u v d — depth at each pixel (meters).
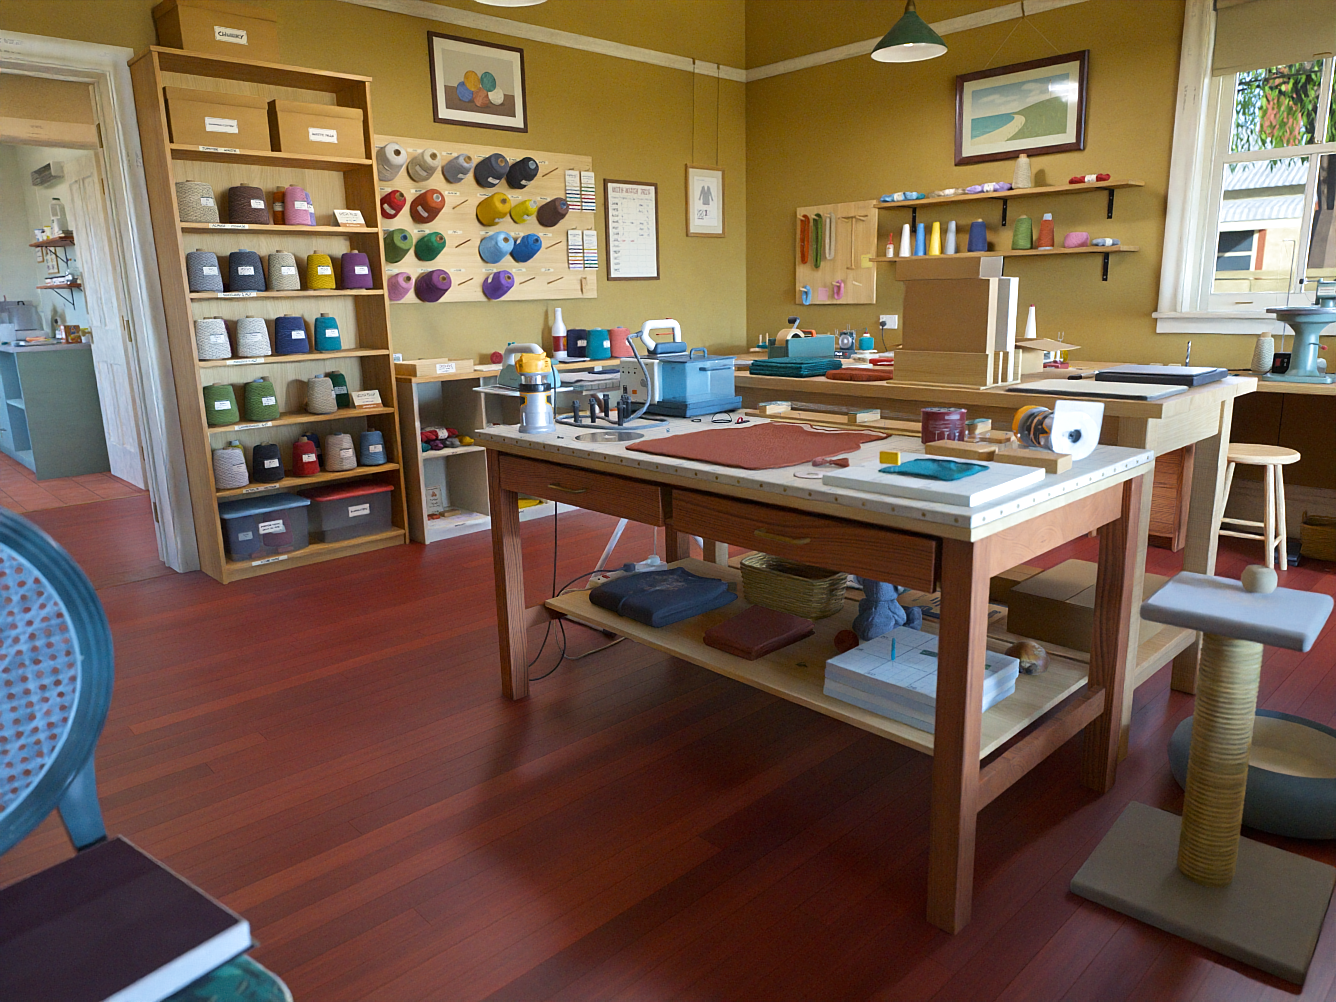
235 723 2.585
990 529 1.519
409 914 1.769
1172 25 4.185
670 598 2.513
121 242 3.819
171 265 3.654
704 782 2.217
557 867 1.902
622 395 2.683
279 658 3.046
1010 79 4.731
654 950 1.656
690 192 5.791
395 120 4.419
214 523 3.808
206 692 2.795
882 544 1.644
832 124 5.577
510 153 4.842
